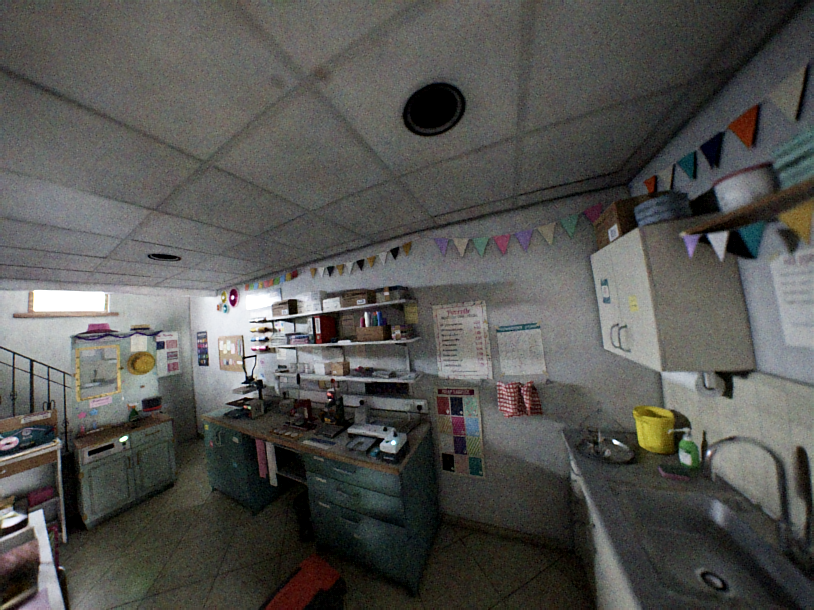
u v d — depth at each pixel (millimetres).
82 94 521
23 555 697
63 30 393
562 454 1425
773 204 475
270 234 1645
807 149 382
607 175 1201
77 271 1795
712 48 533
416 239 1948
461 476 1717
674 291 798
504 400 1534
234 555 1559
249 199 1164
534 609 1092
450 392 1776
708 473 637
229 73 546
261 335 2822
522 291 1580
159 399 2402
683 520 786
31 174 736
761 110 557
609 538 696
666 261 811
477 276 1722
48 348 2370
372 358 2106
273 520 1891
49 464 1809
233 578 1390
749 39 504
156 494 2238
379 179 1138
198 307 3684
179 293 2936
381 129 813
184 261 1951
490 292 1678
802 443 551
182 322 3708
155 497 2195
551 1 450
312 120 738
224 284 3083
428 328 1881
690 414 998
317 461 1560
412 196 1336
